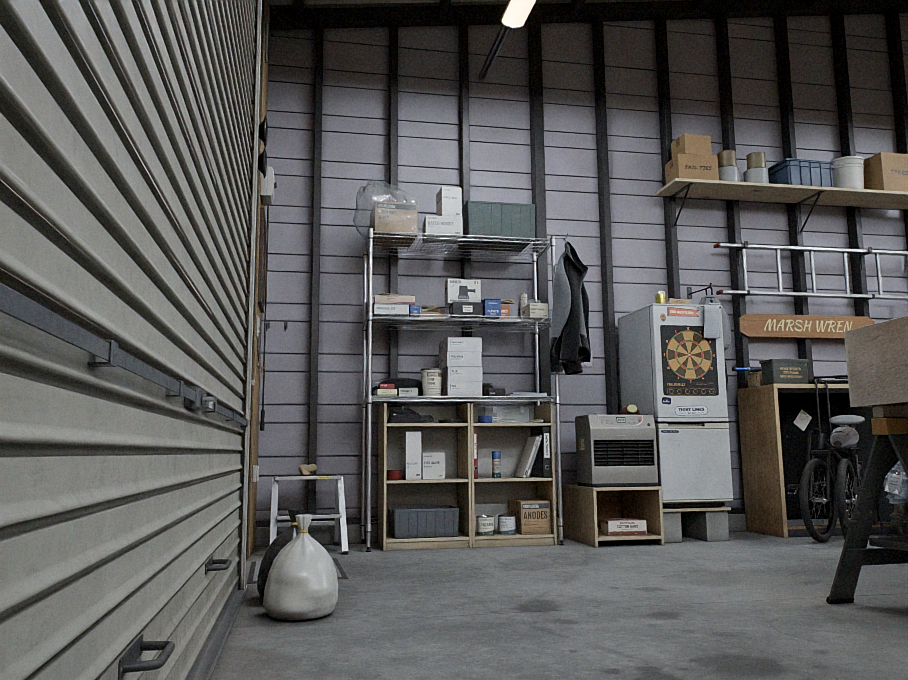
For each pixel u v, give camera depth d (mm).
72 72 888
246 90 3265
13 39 729
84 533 966
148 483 1342
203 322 2036
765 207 5986
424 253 5292
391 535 4810
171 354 1563
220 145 2319
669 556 4201
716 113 6025
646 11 5921
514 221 5024
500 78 5714
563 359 4709
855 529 2808
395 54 5474
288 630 2542
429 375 4769
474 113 5633
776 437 5127
